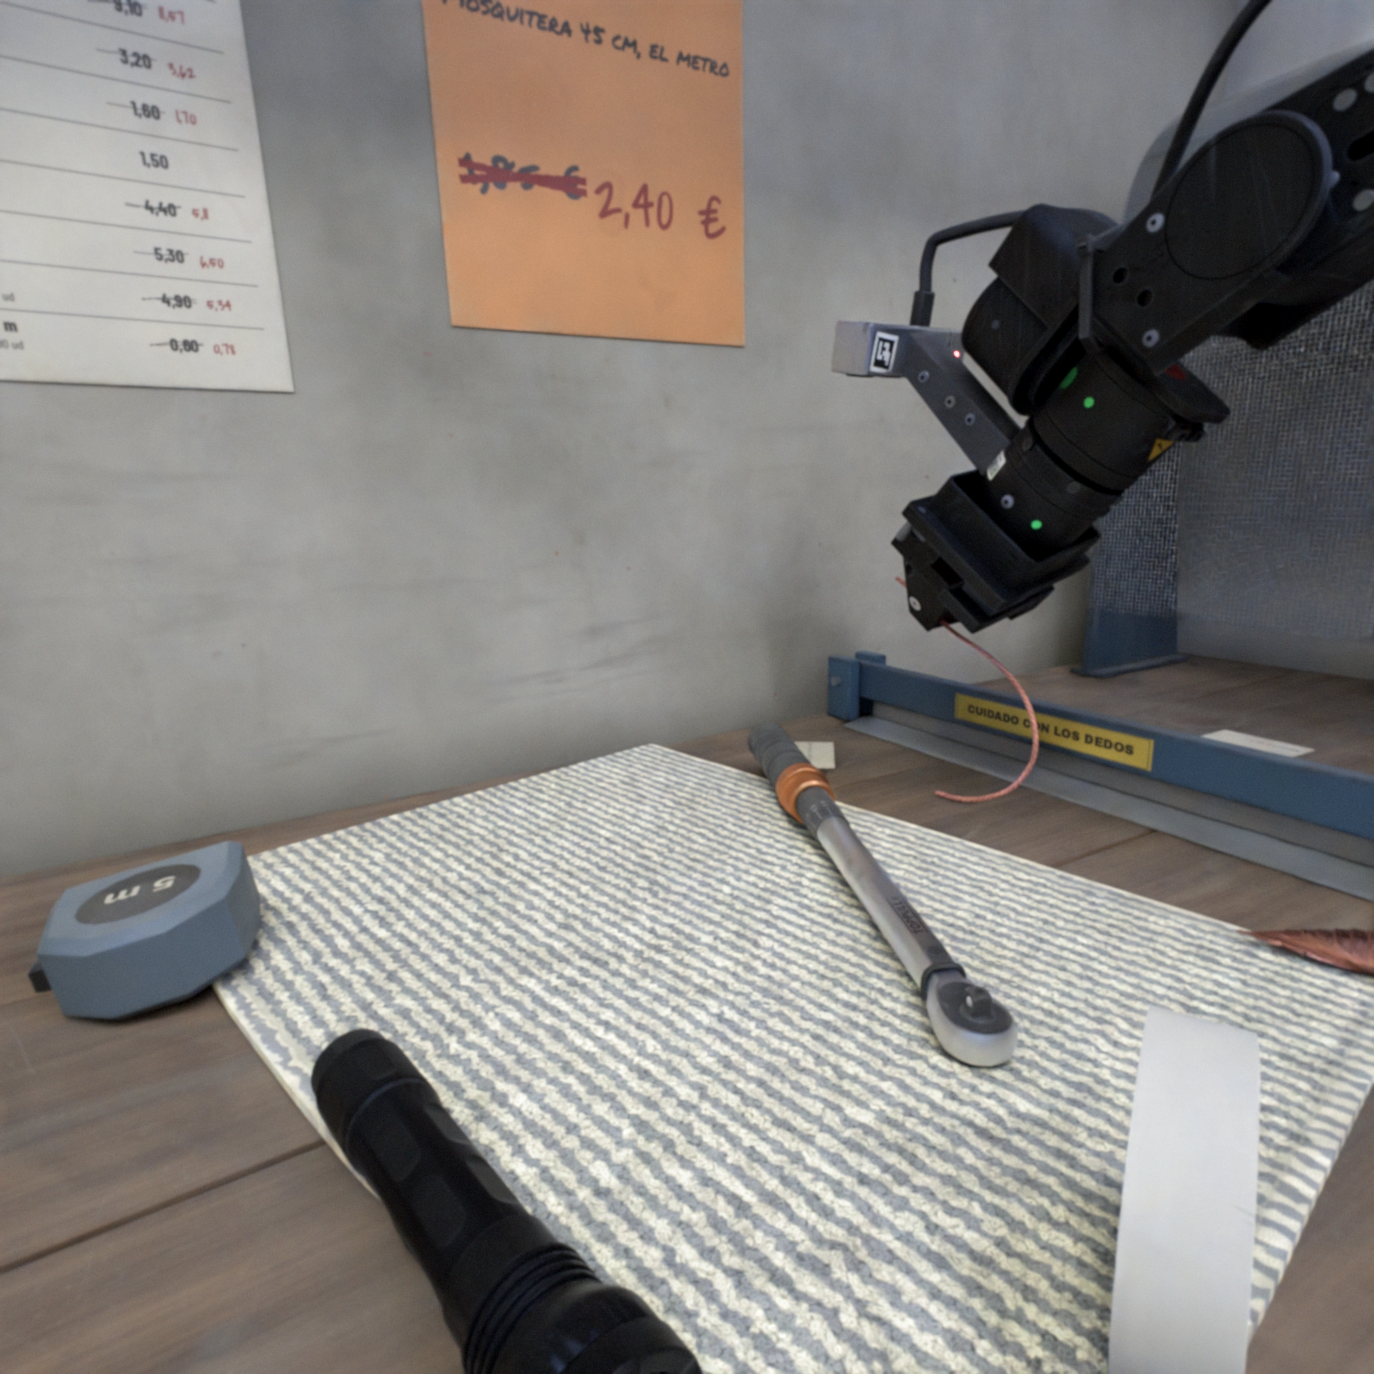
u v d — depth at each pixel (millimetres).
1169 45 791
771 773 500
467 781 575
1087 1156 243
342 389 495
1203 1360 150
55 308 426
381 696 536
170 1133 268
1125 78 771
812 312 648
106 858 471
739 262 609
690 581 636
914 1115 259
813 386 661
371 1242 228
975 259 721
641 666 627
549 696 594
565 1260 181
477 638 561
